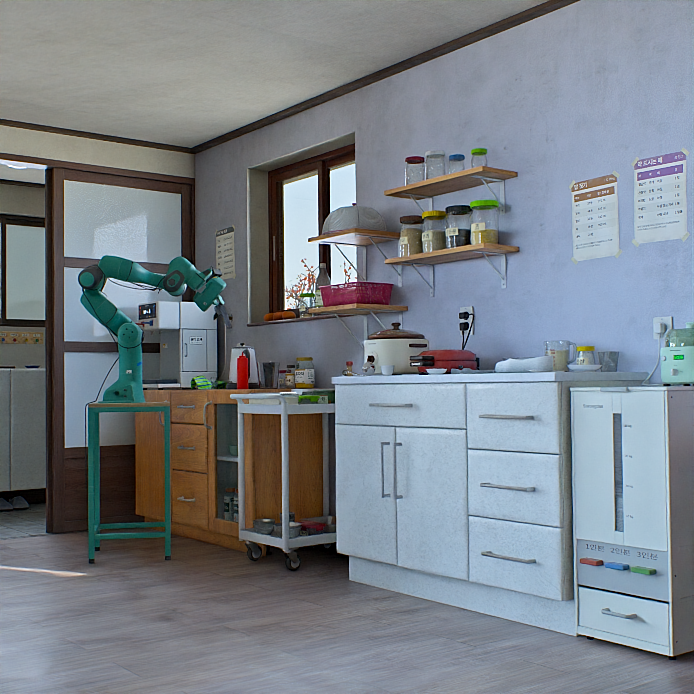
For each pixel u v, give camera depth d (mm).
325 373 4966
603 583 3049
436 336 4312
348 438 4010
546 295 3815
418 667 2838
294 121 5207
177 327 5578
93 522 4576
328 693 2608
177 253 6013
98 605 3691
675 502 2876
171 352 5669
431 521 3608
